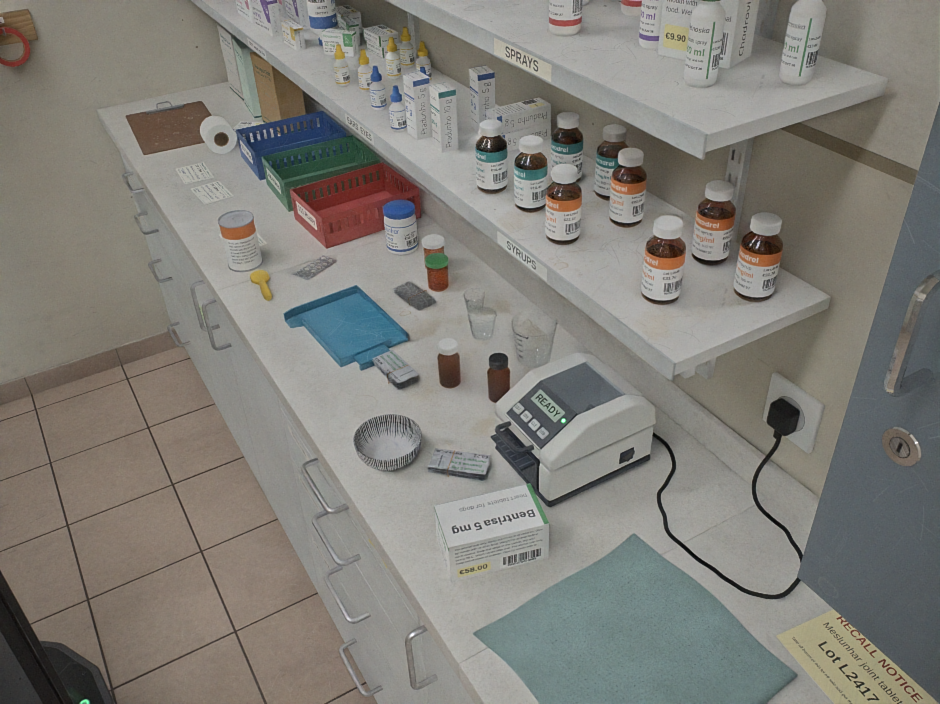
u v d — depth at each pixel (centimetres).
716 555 117.2
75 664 182.1
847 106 85.6
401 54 171.1
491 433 138.4
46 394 295.8
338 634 214.6
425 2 115.2
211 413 284.4
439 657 124.5
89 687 177.6
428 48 173.8
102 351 301.2
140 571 232.9
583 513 124.1
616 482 128.7
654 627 108.1
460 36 109.9
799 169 101.7
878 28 87.3
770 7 96.5
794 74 85.3
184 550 238.1
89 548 240.2
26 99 250.0
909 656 72.8
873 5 87.0
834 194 98.5
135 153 233.0
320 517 172.3
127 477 262.0
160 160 228.8
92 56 252.9
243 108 256.6
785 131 101.7
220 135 234.1
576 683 102.4
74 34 247.7
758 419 122.9
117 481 260.8
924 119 86.2
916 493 66.4
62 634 218.0
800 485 118.8
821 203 100.6
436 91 133.7
